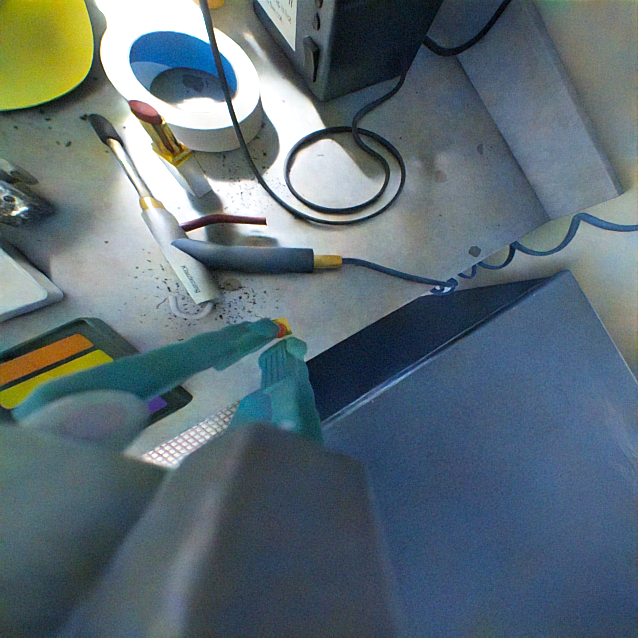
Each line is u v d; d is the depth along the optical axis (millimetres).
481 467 236
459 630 241
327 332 224
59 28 151
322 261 196
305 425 87
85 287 176
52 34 150
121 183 178
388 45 183
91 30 159
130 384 54
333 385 275
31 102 159
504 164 264
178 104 184
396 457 212
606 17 185
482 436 235
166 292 190
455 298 363
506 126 251
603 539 290
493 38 213
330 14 146
